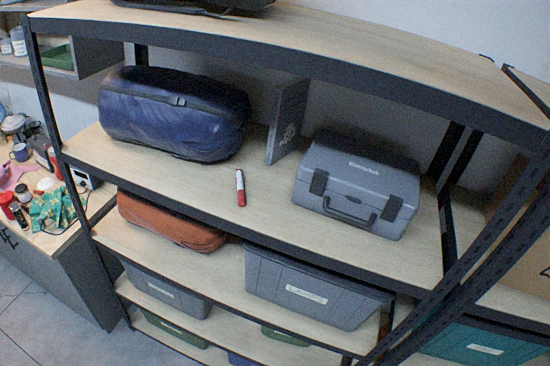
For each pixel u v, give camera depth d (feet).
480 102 1.231
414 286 2.029
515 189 1.341
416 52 1.805
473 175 2.904
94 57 3.402
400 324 2.321
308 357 4.077
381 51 1.660
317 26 1.994
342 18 2.436
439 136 2.862
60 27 1.986
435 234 2.433
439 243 2.352
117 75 2.786
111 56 3.662
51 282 4.942
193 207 2.500
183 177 2.769
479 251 1.637
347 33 1.934
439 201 3.235
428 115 2.801
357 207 2.333
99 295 4.962
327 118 3.291
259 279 3.101
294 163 3.072
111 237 3.832
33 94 5.277
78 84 4.575
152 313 4.492
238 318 4.522
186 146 2.665
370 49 1.657
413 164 2.548
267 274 2.974
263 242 2.395
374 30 2.192
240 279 3.547
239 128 2.842
